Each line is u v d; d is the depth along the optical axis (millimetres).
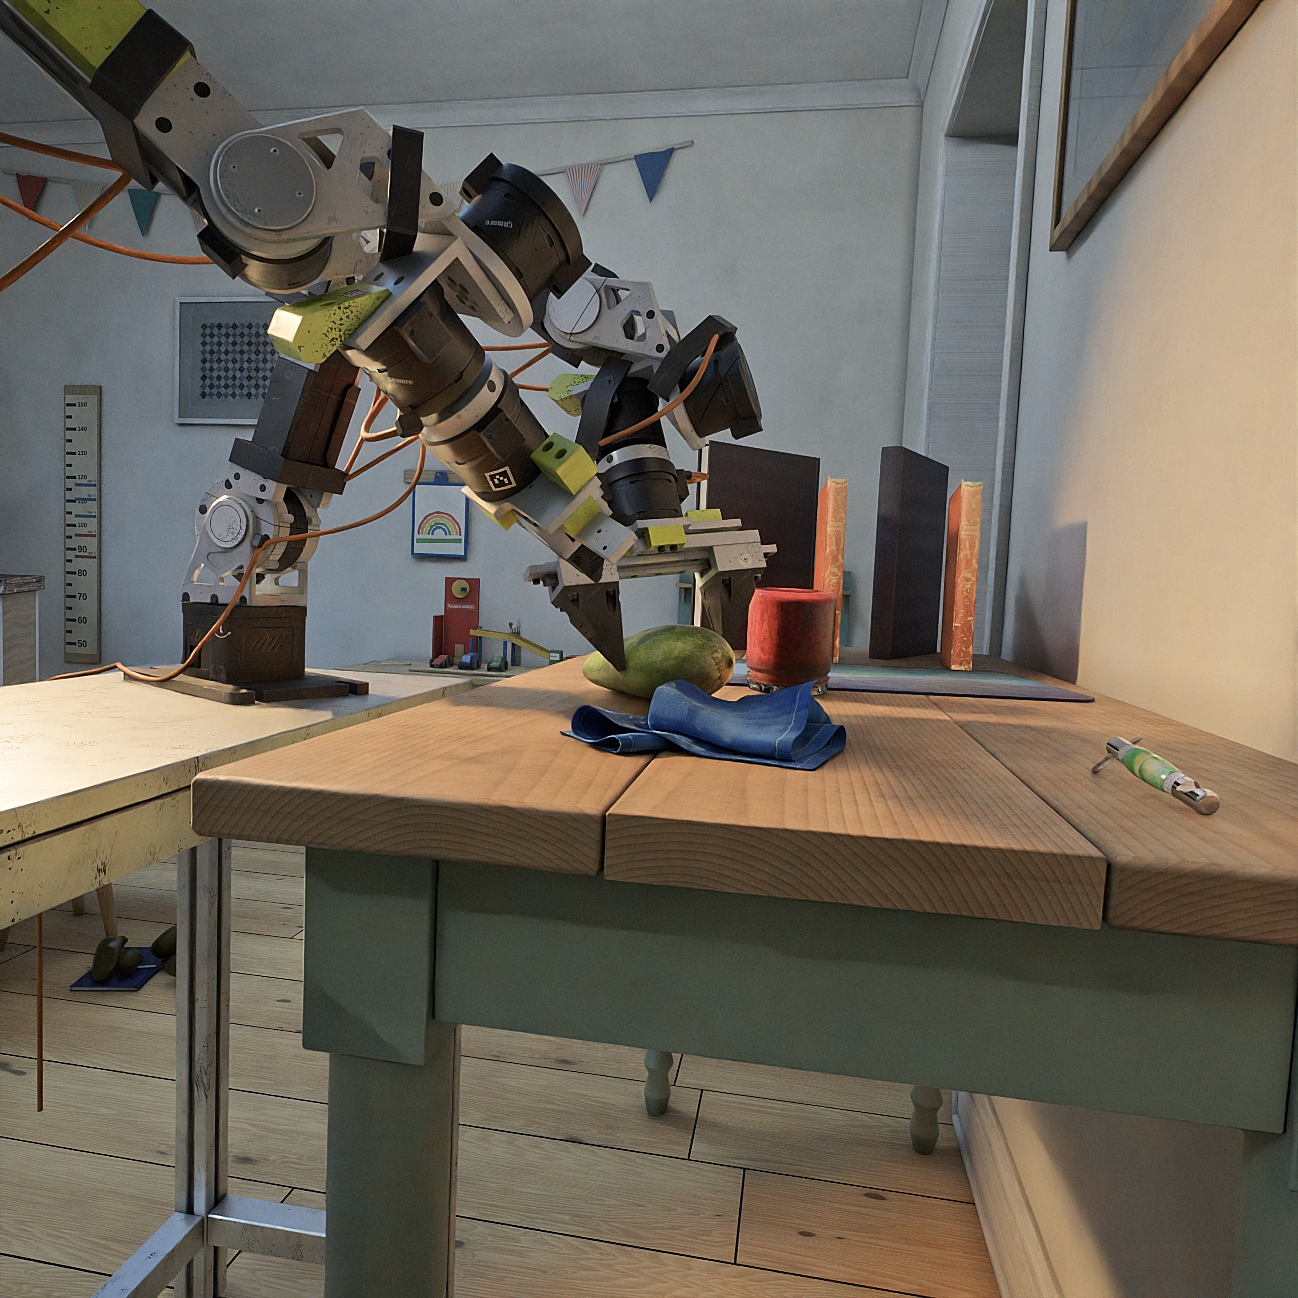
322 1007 416
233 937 2058
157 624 3686
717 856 344
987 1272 1140
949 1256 1165
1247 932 313
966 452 2384
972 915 329
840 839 335
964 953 369
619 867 351
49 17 371
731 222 3189
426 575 3469
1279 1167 355
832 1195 1272
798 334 3173
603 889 394
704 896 386
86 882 435
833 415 3169
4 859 388
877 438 3148
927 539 1285
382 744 465
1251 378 650
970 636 1030
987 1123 1272
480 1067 1561
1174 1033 357
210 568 768
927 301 2440
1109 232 991
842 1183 1300
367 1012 412
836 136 3110
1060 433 1141
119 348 3639
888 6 2641
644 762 453
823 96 3092
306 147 414
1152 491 825
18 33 408
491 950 405
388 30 2867
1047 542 1174
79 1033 1615
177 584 3658
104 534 3703
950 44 2427
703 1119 1439
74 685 767
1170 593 772
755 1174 1310
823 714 536
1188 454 751
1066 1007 363
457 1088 965
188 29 2909
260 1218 991
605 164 3254
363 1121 418
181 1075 985
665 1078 1443
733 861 343
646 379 689
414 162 422
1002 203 2332
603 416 666
